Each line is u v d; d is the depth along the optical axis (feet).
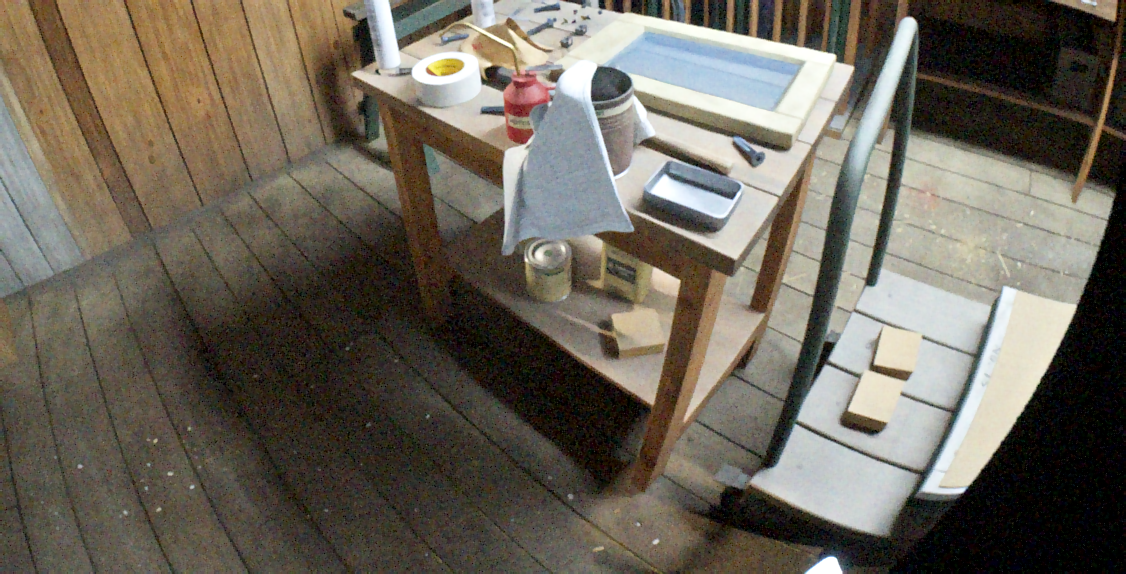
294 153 8.049
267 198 7.341
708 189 2.178
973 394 1.246
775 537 1.991
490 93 3.445
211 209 7.295
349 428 3.979
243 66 7.401
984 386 1.212
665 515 2.587
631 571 2.265
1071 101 2.761
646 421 3.376
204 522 3.236
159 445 3.974
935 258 3.387
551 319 3.818
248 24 7.349
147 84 6.738
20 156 5.994
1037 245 2.471
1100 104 2.049
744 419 3.048
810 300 3.773
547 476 3.201
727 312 3.348
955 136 4.569
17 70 5.860
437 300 4.738
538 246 4.103
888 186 2.558
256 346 4.998
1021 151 3.663
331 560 2.865
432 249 4.558
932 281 3.194
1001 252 2.847
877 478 1.441
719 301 2.242
